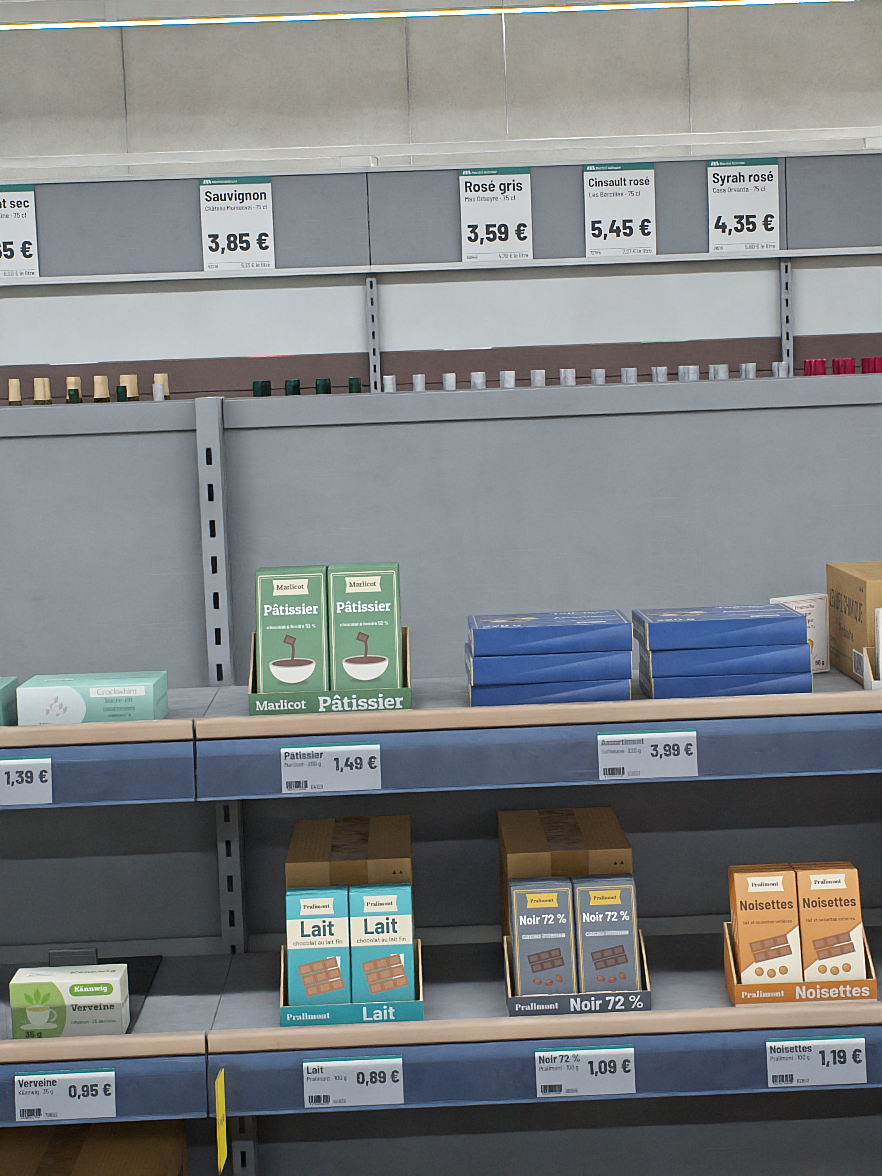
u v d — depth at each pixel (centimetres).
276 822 301.6
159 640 298.5
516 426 296.6
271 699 258.6
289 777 254.3
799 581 299.9
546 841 272.9
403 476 296.9
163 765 254.3
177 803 301.0
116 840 301.3
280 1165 307.0
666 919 303.9
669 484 298.0
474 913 303.8
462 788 254.2
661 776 255.2
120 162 670.2
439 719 255.2
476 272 632.2
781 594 300.0
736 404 296.4
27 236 621.0
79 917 302.4
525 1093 255.1
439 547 298.1
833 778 303.0
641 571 299.2
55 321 630.6
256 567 297.7
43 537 296.5
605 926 261.9
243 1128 301.0
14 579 297.0
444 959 288.0
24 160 669.4
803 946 262.8
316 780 254.4
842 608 280.3
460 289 632.6
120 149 931.2
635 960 261.2
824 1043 255.9
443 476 297.0
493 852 302.9
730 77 934.5
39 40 925.4
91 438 295.2
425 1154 307.4
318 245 624.7
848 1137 308.7
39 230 622.2
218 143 931.9
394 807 301.9
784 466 298.1
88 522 296.5
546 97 933.4
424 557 298.2
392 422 296.1
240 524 297.0
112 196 621.7
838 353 637.0
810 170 626.0
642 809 302.8
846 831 303.9
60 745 254.7
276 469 296.3
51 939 302.6
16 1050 254.1
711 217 625.1
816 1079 255.6
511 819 287.0
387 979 260.3
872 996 261.0
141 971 286.5
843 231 628.2
